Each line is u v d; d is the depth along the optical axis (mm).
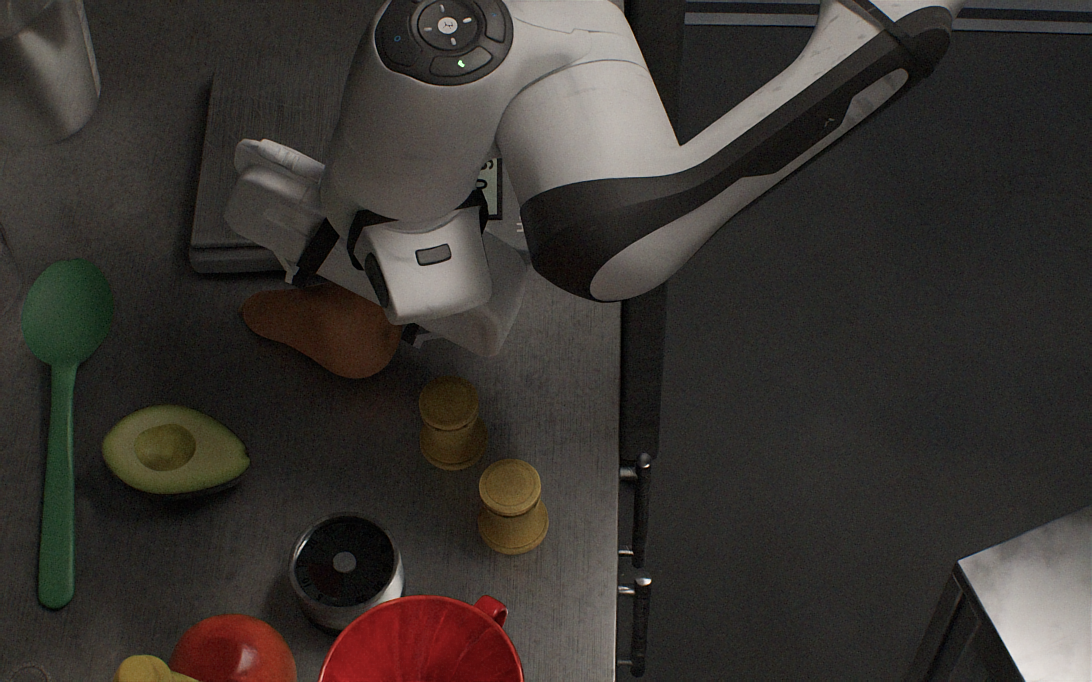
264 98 1236
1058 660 1033
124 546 1074
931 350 2206
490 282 967
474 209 970
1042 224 2318
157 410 1089
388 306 954
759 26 2561
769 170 874
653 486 2106
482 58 844
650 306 1760
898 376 2185
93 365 1153
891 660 1963
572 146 882
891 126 2426
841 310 2247
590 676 1015
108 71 1310
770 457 2124
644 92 907
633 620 1198
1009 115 2433
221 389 1139
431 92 842
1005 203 2341
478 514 1074
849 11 840
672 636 1991
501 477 1029
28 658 1031
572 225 870
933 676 1204
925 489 2090
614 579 1051
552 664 1020
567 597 1045
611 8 931
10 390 1144
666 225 874
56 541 1065
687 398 2177
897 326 2229
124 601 1051
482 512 1069
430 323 1070
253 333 1164
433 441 1091
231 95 1239
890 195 2354
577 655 1023
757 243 2314
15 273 1184
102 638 1037
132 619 1044
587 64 898
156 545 1073
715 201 877
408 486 1092
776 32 2538
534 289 1178
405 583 1048
